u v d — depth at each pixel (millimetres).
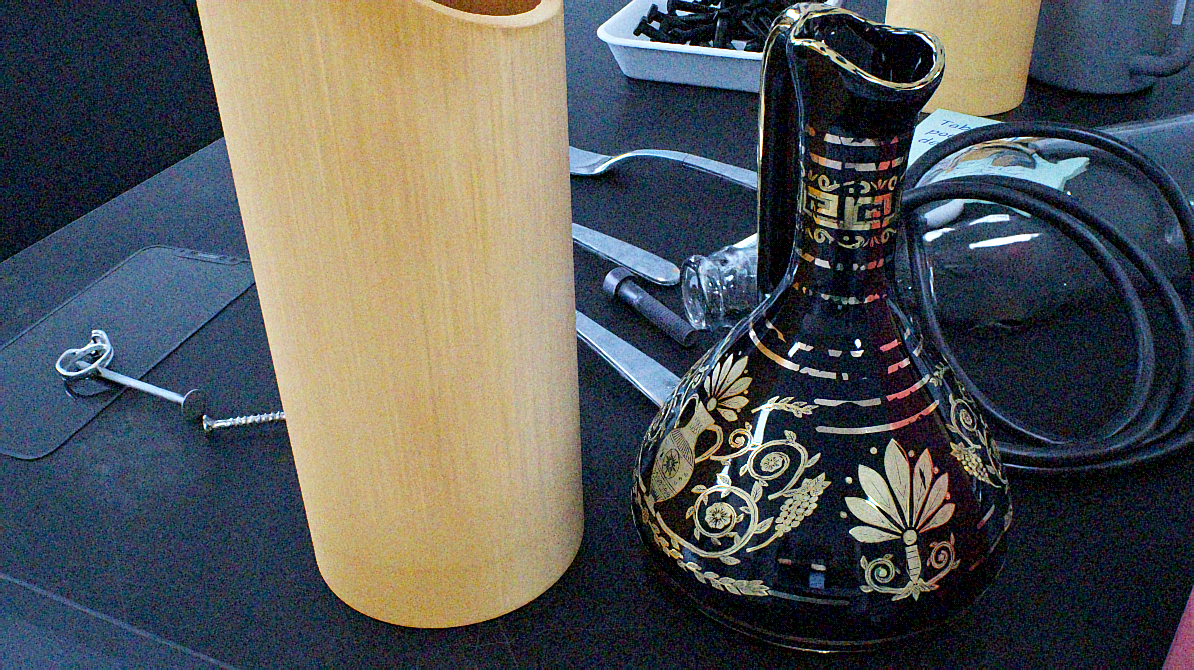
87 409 387
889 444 270
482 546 286
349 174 227
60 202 846
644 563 318
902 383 273
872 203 257
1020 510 332
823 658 287
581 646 292
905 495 270
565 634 296
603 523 332
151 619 304
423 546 282
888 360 273
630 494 343
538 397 275
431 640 295
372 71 216
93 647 316
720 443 283
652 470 304
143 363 411
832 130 248
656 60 630
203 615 305
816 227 264
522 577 299
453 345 252
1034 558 315
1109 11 585
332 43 213
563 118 255
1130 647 286
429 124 224
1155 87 624
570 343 285
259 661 290
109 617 305
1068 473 338
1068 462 335
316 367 259
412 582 289
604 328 399
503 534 287
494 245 245
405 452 266
